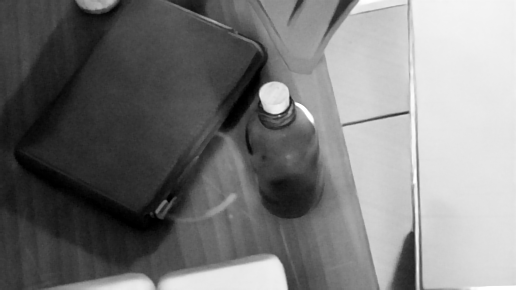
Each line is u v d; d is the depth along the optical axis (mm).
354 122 1649
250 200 737
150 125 756
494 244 736
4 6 841
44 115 770
